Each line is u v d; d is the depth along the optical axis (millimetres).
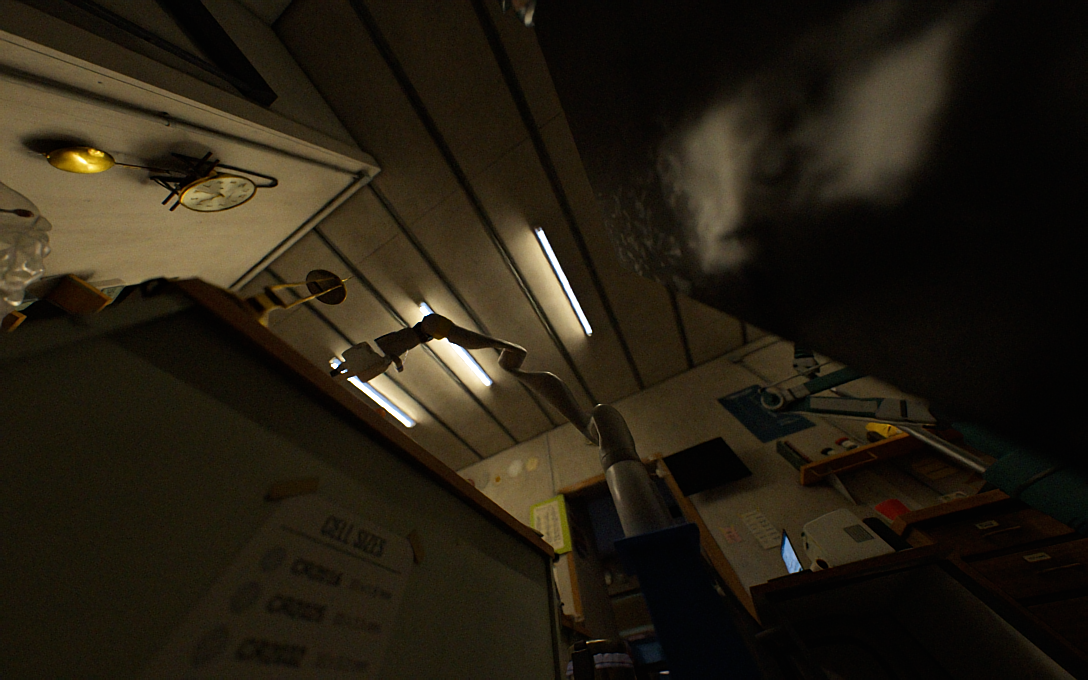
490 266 2198
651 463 2354
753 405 2276
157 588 185
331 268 2125
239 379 284
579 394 3054
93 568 169
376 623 289
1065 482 705
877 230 128
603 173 410
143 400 219
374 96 1602
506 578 511
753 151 167
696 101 188
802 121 135
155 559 190
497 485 3097
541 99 1656
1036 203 86
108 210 886
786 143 147
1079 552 846
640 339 2690
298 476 290
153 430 216
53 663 147
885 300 140
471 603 412
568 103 402
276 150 1090
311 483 296
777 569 1496
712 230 240
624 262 538
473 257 2150
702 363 2916
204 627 194
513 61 1558
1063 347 95
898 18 93
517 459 3260
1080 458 104
